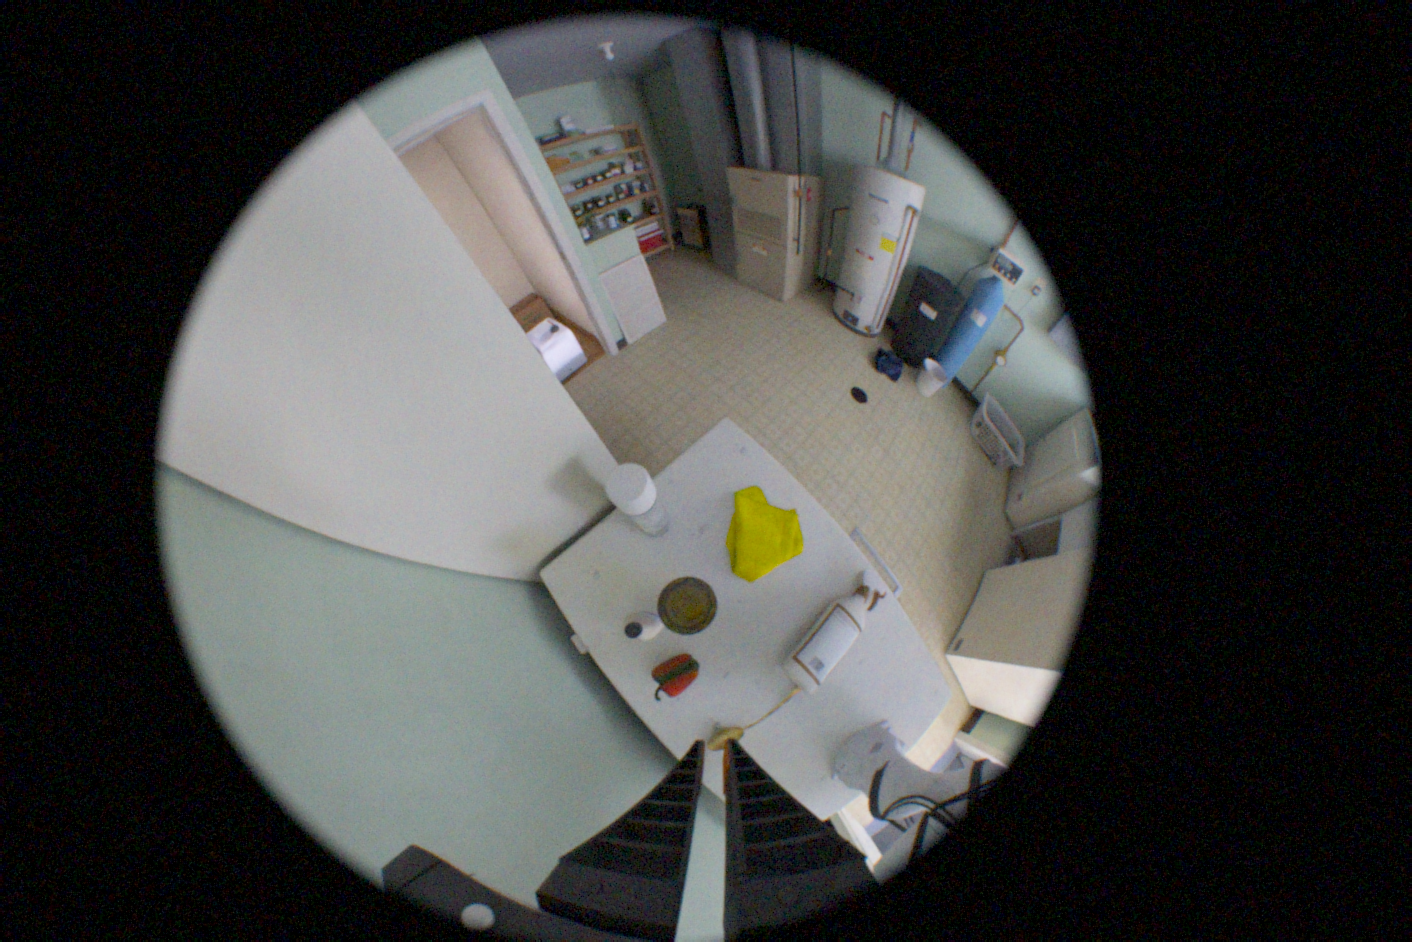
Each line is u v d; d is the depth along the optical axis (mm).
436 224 117
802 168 736
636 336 2032
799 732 347
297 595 135
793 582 484
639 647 522
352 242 77
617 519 638
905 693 278
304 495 170
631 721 545
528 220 1159
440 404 251
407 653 247
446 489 335
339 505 218
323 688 101
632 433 1741
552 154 1210
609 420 1825
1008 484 685
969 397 993
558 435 405
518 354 272
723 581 528
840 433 1364
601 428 1819
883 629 372
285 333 76
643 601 557
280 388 97
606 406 1876
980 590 624
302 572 157
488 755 214
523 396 318
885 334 1472
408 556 359
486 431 318
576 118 906
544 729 336
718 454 627
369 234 83
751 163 932
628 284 1688
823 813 200
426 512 334
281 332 72
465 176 983
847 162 538
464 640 366
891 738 208
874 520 1140
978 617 529
